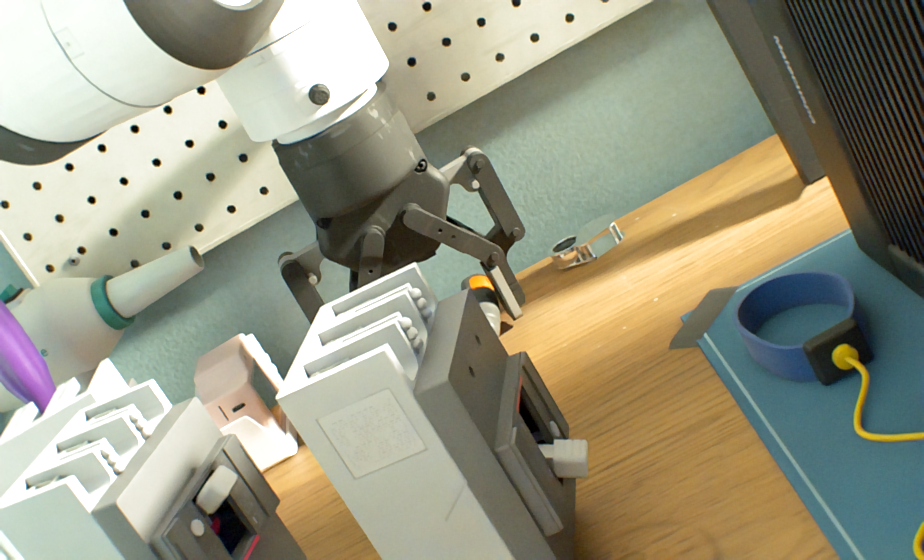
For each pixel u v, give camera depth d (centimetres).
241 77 60.9
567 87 78.4
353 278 69.8
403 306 44.5
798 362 48.9
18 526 47.2
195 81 53.7
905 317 49.7
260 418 70.8
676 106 79.1
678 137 79.8
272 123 61.8
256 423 70.6
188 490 48.6
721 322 57.7
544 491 41.9
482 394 42.9
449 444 41.2
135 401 52.3
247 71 60.6
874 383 46.7
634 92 78.7
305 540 60.9
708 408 51.9
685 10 77.1
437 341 43.7
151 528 46.5
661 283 65.8
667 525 46.0
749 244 64.3
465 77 77.9
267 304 82.3
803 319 53.9
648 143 79.8
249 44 54.3
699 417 51.6
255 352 76.4
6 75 54.0
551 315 69.9
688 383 54.7
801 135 67.2
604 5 74.4
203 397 71.8
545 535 42.5
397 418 41.1
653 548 45.2
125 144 75.8
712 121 79.5
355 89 61.6
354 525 59.6
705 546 43.6
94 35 51.0
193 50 51.5
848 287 50.6
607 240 75.4
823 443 45.0
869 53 40.9
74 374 72.8
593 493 50.7
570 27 74.7
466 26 74.4
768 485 44.9
